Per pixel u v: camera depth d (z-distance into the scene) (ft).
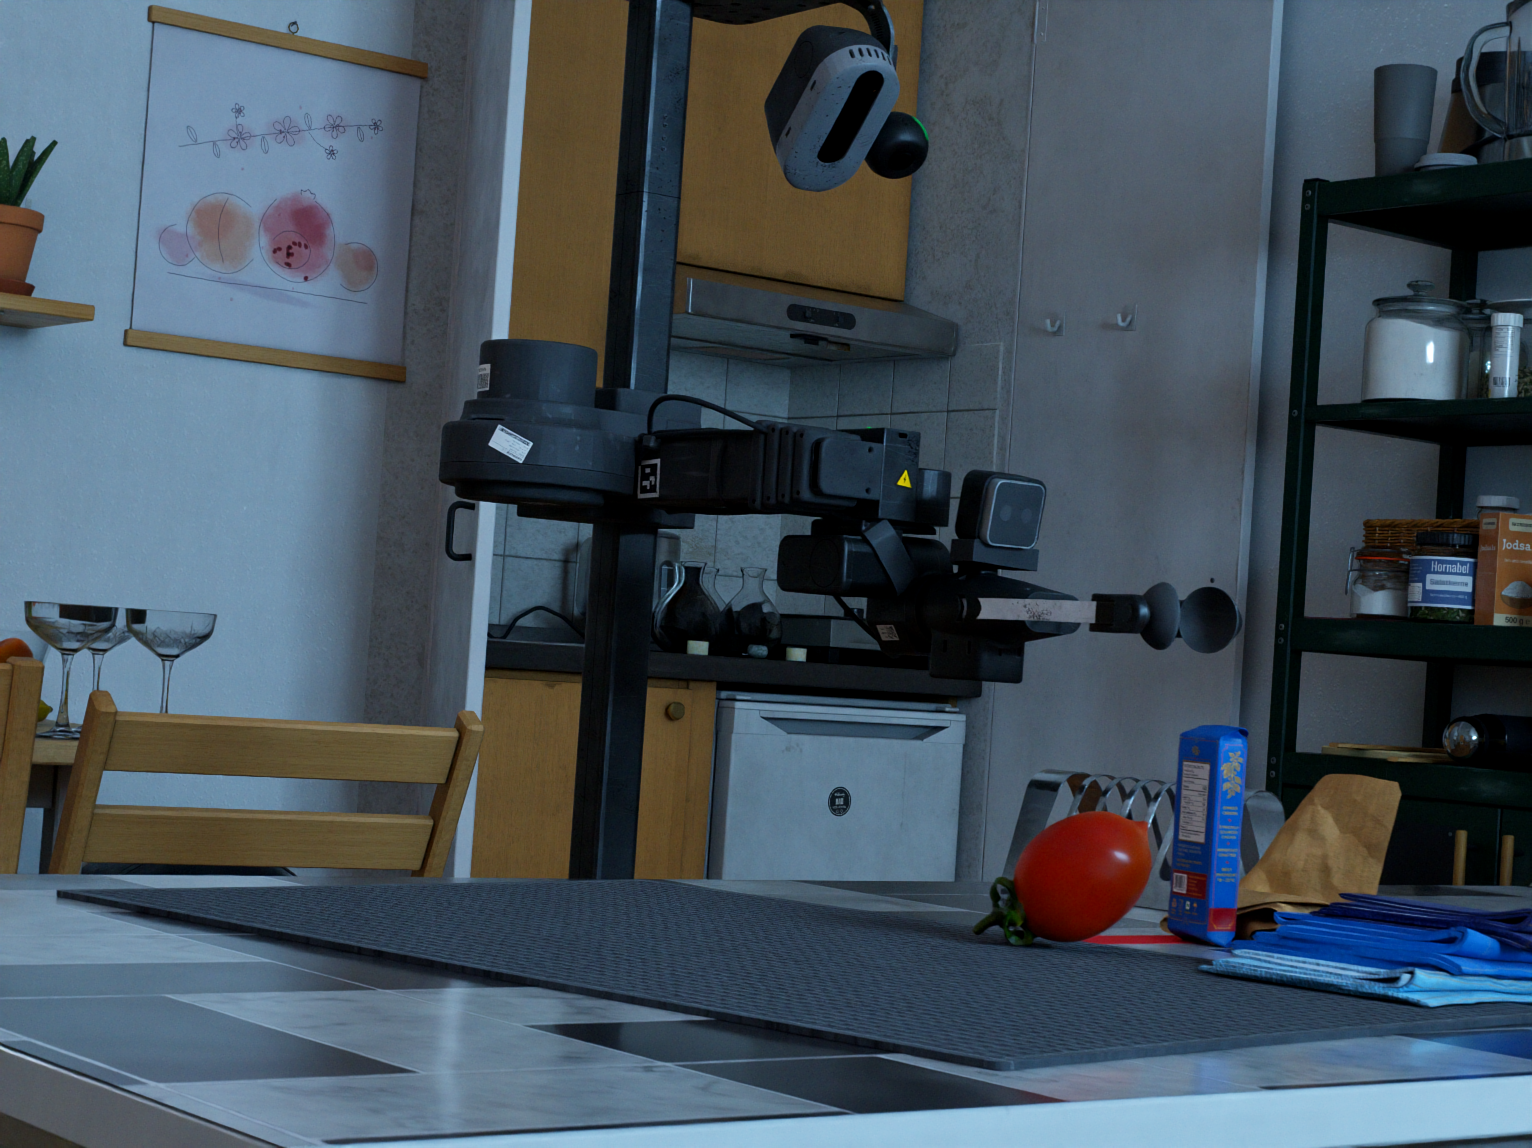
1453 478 13.510
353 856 9.185
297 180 13.078
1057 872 4.406
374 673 13.401
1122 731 14.971
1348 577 12.667
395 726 9.043
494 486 6.238
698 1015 3.421
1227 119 14.693
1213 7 14.830
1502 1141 3.417
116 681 12.596
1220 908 4.827
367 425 13.356
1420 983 4.008
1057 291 15.612
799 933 4.455
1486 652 11.951
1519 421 12.771
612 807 6.747
